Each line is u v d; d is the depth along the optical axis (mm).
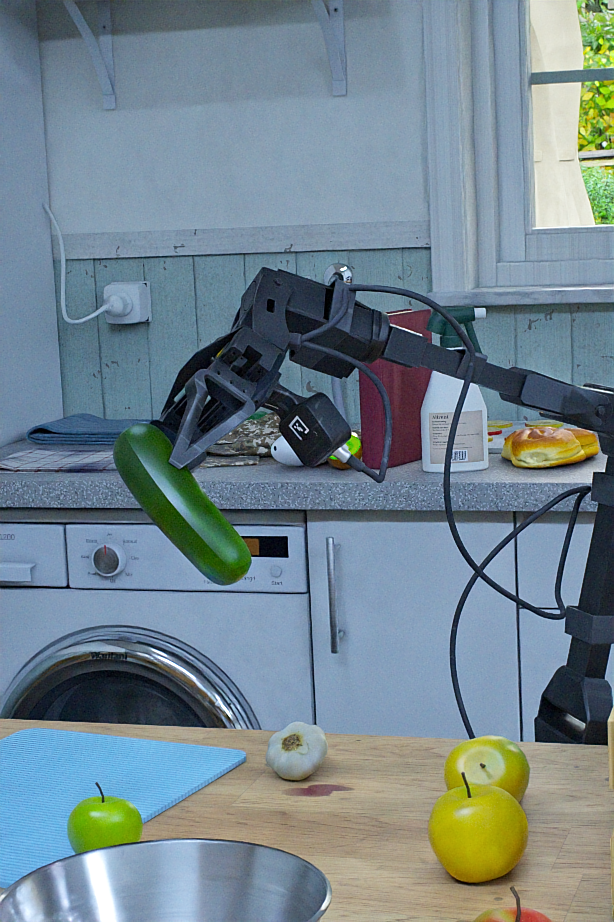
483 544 2629
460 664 2666
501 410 3188
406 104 3155
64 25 3312
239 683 2780
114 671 2794
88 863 1026
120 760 1519
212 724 2753
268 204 3253
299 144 3220
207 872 1034
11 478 2809
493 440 2903
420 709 2695
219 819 1381
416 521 2652
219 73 3242
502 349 3171
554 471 2637
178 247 3303
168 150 3291
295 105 3212
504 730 2663
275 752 1458
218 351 1521
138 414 3386
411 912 1190
